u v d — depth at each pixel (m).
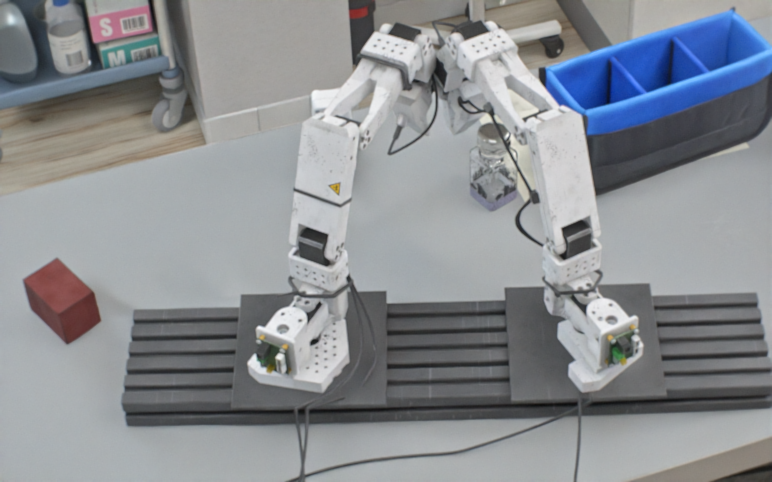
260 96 3.235
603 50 1.885
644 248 1.836
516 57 1.624
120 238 1.878
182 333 1.714
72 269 1.845
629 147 1.859
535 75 2.064
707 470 1.639
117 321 1.784
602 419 1.662
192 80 3.312
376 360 1.670
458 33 1.646
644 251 1.833
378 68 1.627
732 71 1.860
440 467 1.626
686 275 1.804
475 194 1.894
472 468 1.624
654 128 1.855
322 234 1.607
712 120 1.891
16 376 1.731
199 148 1.986
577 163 1.571
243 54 3.149
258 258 1.847
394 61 1.619
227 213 1.902
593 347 1.630
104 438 1.666
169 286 1.820
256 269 1.834
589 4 3.379
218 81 3.175
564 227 1.602
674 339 1.687
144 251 1.861
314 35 3.172
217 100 3.207
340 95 1.606
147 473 1.632
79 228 1.893
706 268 1.810
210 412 1.666
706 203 1.885
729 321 1.702
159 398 1.651
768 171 1.921
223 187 1.934
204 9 3.046
